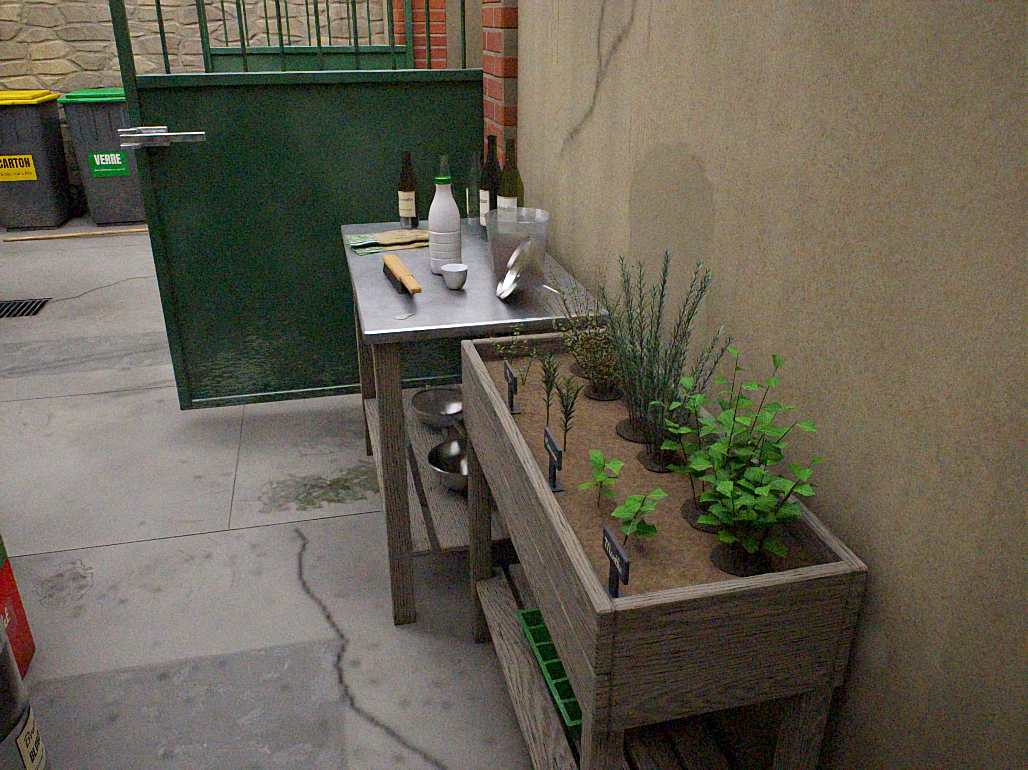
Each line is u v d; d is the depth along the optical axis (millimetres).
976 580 887
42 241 5616
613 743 1067
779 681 1081
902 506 995
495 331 1805
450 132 2924
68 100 5565
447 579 2257
